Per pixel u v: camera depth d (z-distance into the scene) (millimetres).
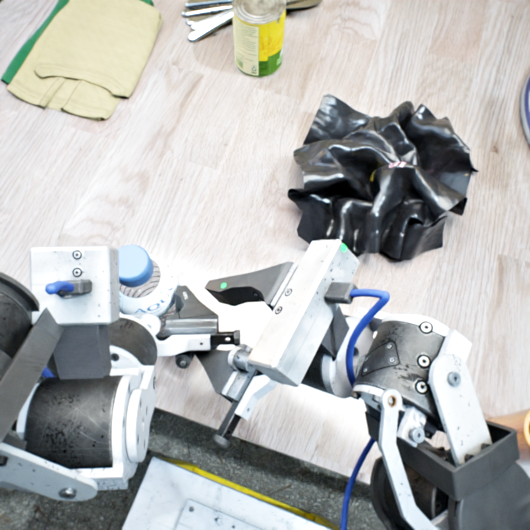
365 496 1250
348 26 797
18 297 250
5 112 726
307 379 335
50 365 295
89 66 741
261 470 1272
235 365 361
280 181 683
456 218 662
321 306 292
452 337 288
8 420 209
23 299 253
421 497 292
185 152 700
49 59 738
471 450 277
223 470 1271
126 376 281
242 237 649
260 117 725
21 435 257
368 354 311
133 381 285
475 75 759
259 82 751
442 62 769
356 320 333
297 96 741
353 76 757
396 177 601
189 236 649
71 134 711
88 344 270
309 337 286
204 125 719
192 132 714
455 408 277
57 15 775
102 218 659
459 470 260
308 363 285
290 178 685
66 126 717
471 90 748
